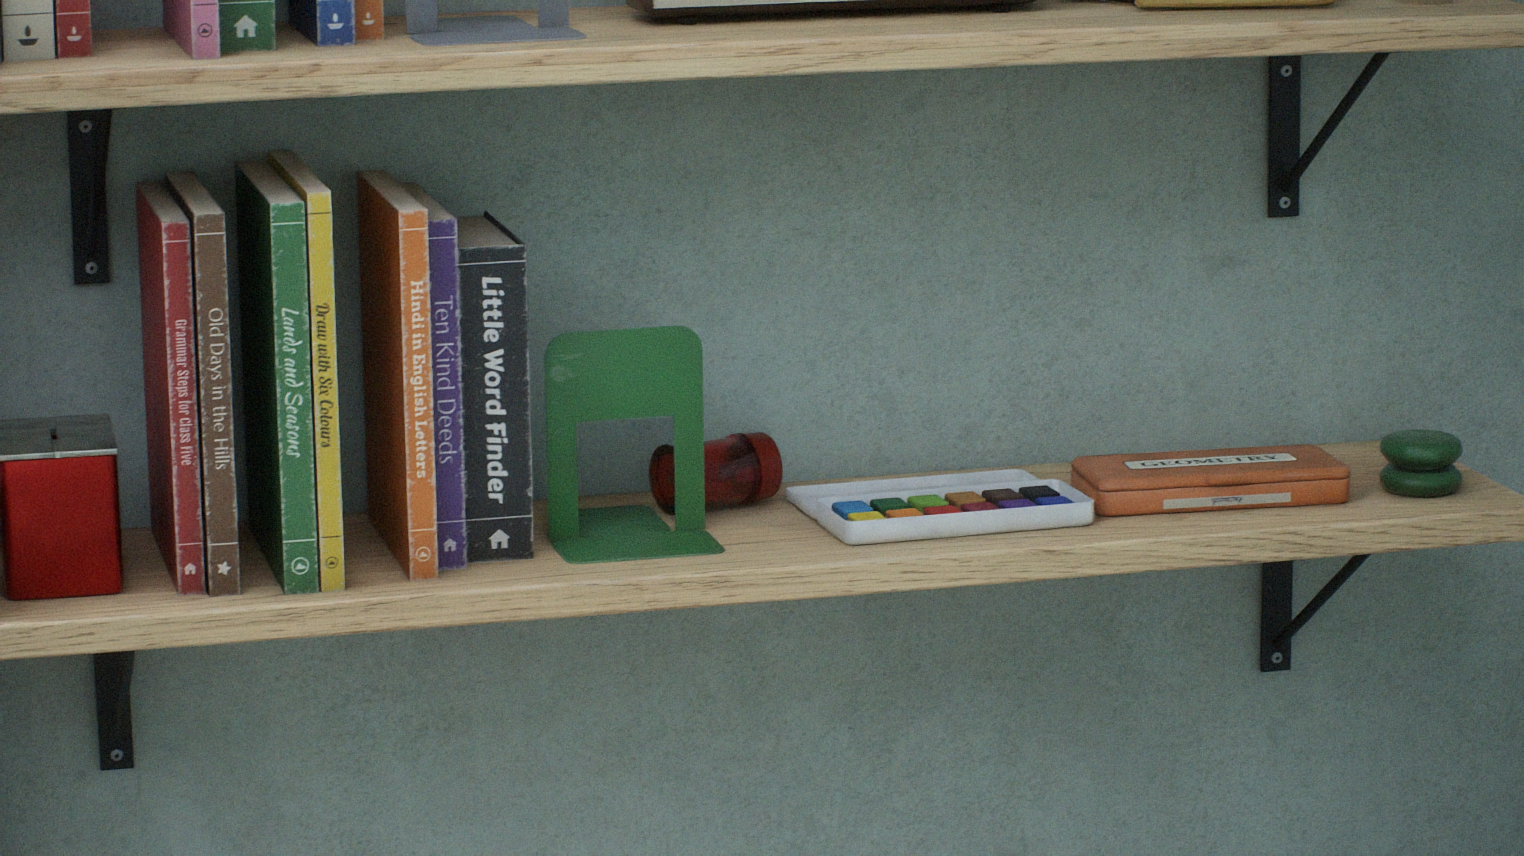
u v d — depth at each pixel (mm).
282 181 2313
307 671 2504
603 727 2564
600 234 2492
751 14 2397
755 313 2530
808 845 2619
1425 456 2477
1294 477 2462
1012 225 2562
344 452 2480
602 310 2503
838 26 2327
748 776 2597
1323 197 2614
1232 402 2629
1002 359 2580
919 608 2603
